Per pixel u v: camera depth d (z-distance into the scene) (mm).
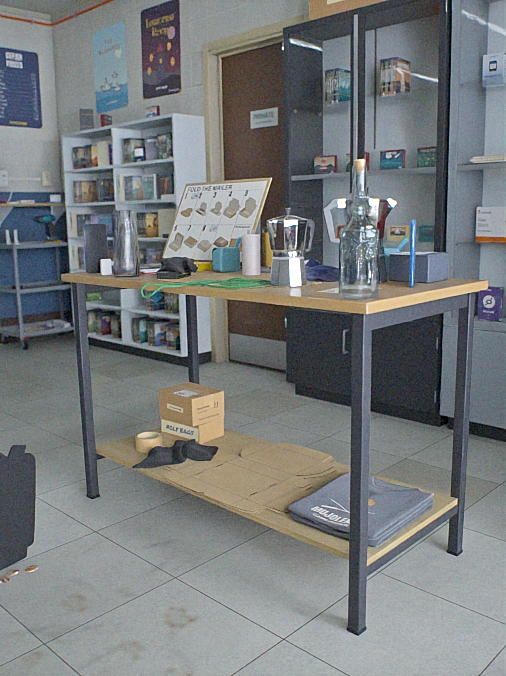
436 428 3010
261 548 1958
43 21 5164
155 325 4486
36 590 1747
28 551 1956
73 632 1566
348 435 2941
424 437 2894
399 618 1600
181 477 2022
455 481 1853
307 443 2849
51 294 5518
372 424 3086
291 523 1727
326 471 2056
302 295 1489
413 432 2962
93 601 1695
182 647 1507
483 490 2329
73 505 2270
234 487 1941
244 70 3966
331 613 1628
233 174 4162
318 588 1740
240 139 4074
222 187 2368
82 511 2223
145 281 1872
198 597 1708
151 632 1564
